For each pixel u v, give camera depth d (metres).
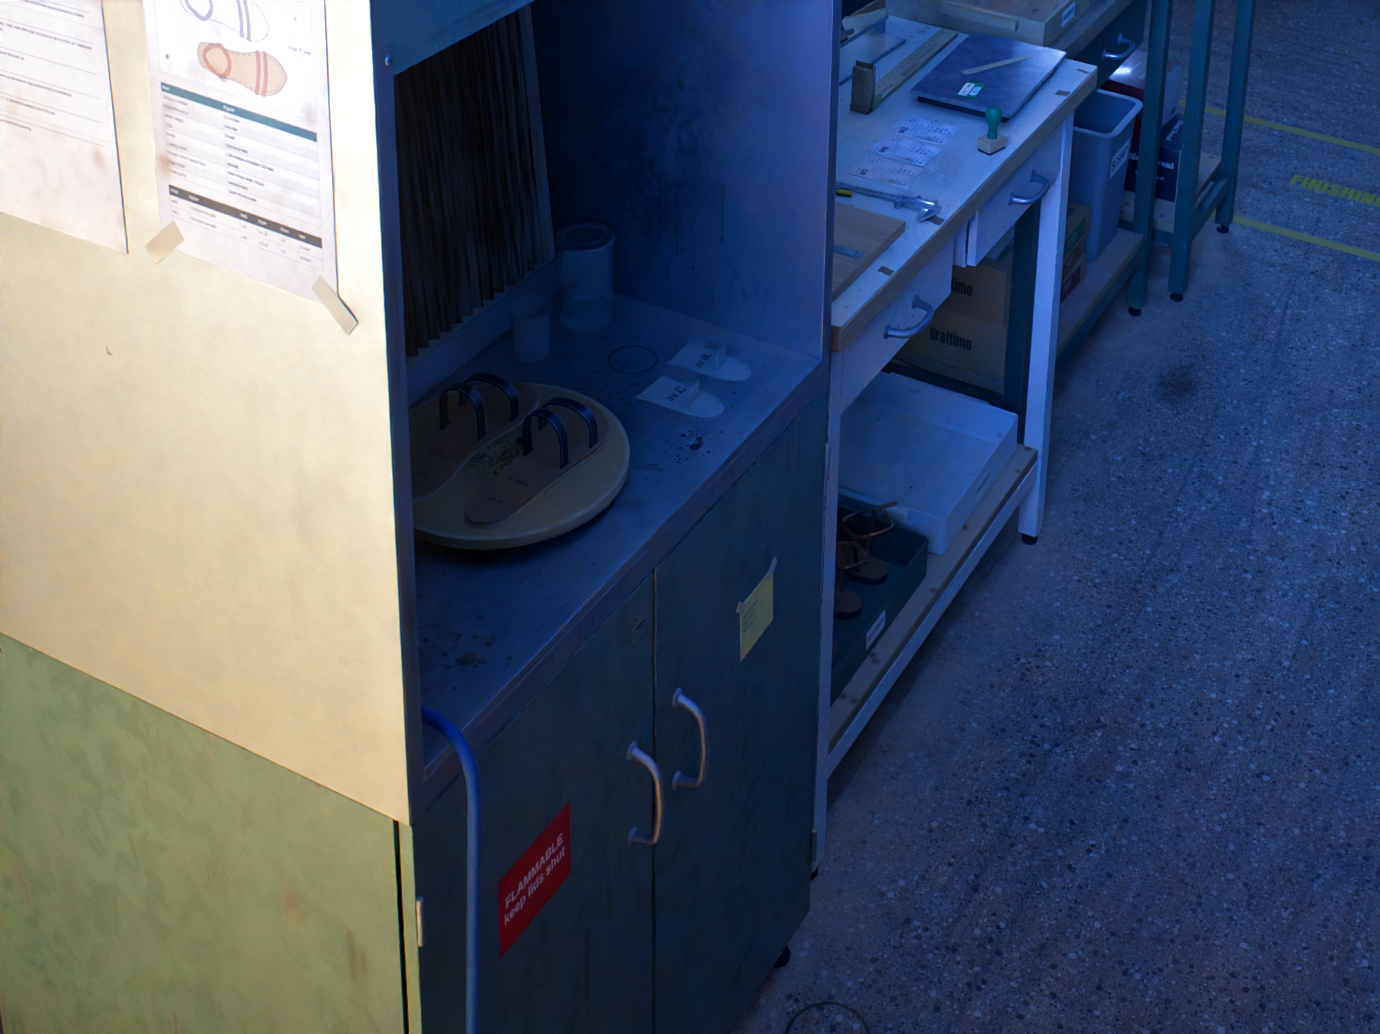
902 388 3.808
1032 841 3.119
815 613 2.680
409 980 1.908
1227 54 6.204
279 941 1.978
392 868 1.866
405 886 1.871
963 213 3.021
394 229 1.656
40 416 1.913
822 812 2.990
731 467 2.352
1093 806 3.197
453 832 1.912
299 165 1.658
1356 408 4.350
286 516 1.793
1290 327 4.658
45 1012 2.211
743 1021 2.774
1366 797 3.255
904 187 3.047
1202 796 3.233
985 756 3.286
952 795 3.199
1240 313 4.704
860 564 3.214
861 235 2.859
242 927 1.999
